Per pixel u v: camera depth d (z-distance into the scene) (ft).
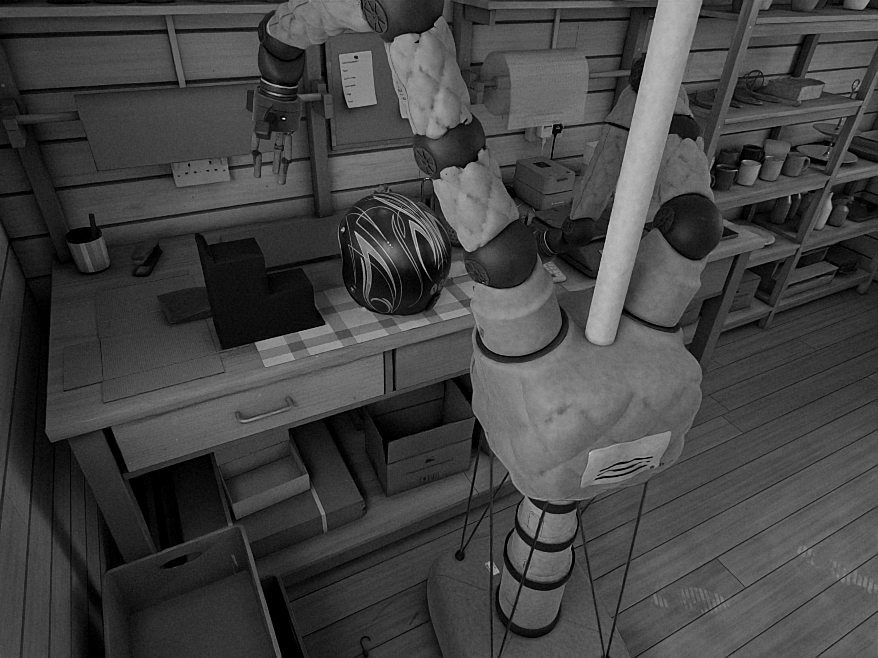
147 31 4.663
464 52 5.787
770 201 10.076
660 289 3.275
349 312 4.595
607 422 3.024
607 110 7.303
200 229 5.685
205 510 5.563
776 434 7.878
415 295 4.367
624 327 3.335
